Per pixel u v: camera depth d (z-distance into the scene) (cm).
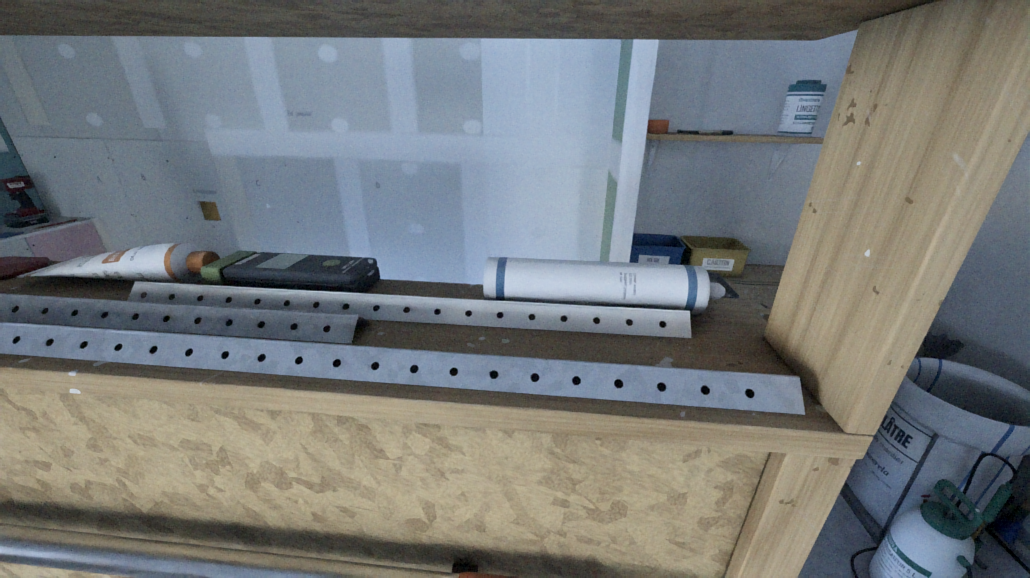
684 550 34.3
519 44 157.9
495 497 33.8
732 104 165.1
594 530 34.3
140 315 35.9
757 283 170.1
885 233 23.1
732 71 160.3
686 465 30.3
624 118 131.8
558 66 159.8
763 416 26.8
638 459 30.5
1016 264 159.8
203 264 43.1
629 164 135.1
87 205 205.9
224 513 38.3
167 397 29.8
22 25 33.8
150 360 30.9
